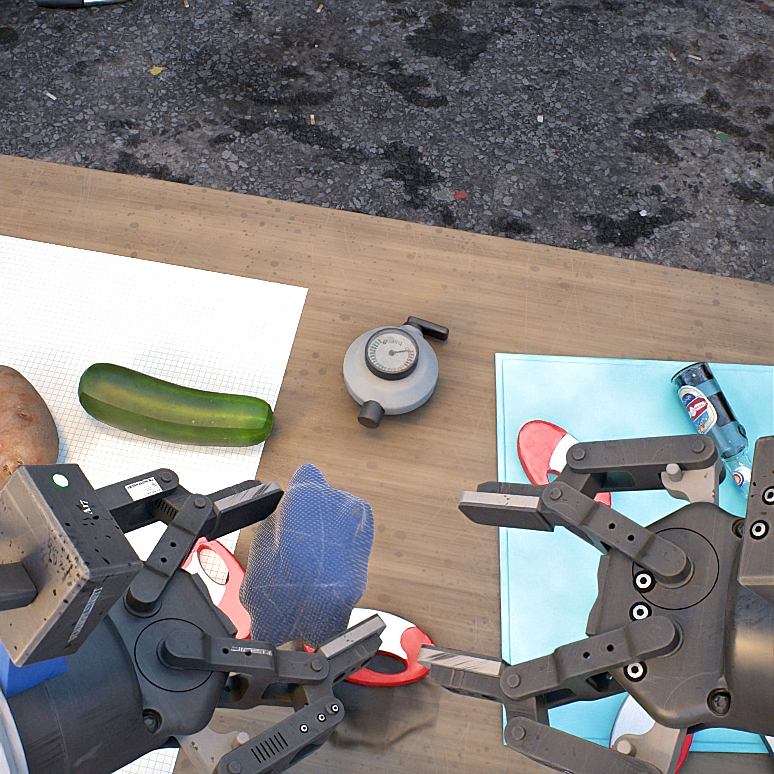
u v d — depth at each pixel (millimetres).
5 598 254
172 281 820
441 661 374
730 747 643
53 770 311
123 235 843
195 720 351
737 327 813
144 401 708
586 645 344
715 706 320
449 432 757
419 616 684
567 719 649
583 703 655
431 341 798
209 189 871
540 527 403
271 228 851
